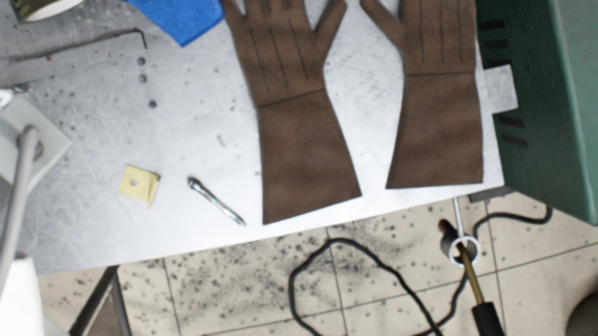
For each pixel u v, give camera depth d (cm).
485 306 88.1
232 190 94.6
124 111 95.1
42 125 33.8
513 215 149.0
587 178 98.6
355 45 96.4
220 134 95.1
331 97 95.8
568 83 99.8
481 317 87.5
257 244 177.0
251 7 94.7
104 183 94.3
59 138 33.8
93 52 93.2
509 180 129.9
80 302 174.9
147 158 94.7
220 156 94.9
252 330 175.1
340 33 96.5
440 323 174.8
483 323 87.0
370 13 95.2
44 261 93.2
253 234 94.1
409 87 94.0
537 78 109.8
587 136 98.9
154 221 94.0
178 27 95.0
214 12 95.2
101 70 95.5
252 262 176.6
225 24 96.3
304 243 177.3
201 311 175.3
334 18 94.2
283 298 175.9
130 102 95.2
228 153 94.9
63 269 93.2
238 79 95.8
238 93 95.6
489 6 125.5
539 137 112.7
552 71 103.8
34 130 29.4
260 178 94.7
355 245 176.1
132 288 175.5
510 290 177.0
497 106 96.3
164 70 95.7
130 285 175.4
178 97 95.4
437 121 93.5
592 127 99.1
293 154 92.4
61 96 95.1
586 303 172.8
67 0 94.8
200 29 95.6
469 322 176.2
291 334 175.2
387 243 177.6
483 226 178.3
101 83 95.4
